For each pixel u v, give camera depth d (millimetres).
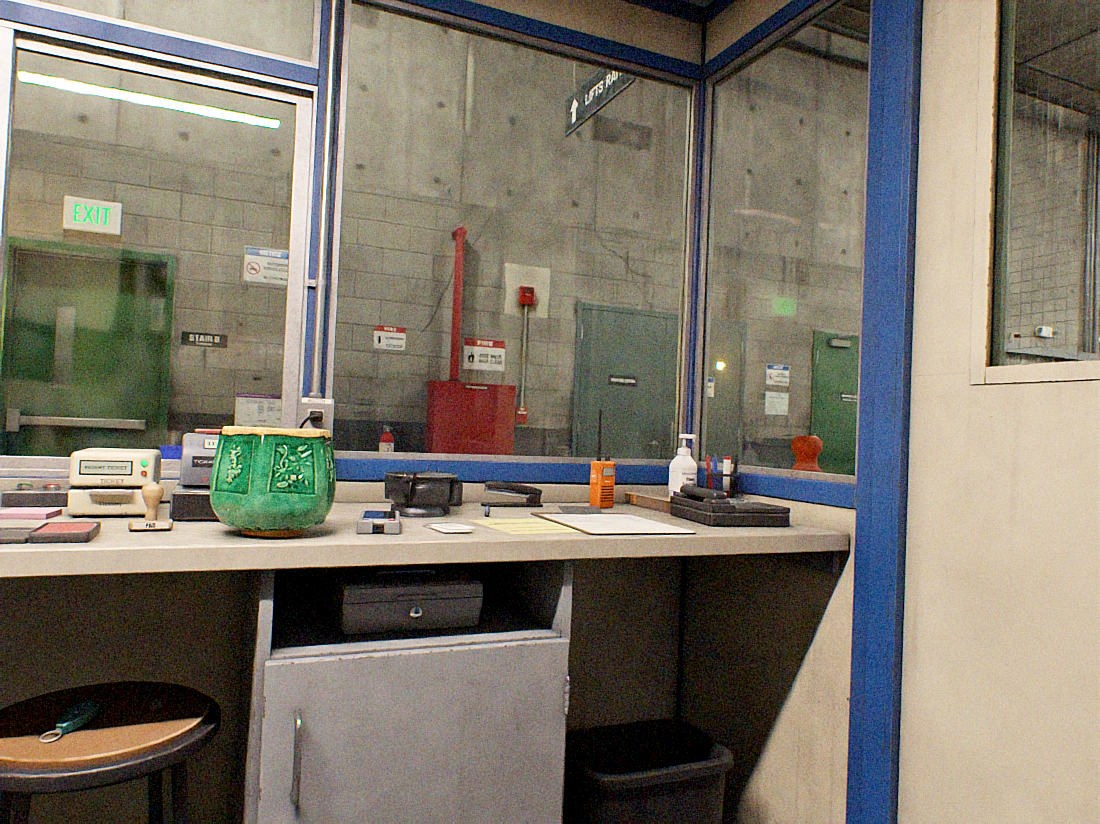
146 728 1130
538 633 1319
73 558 1006
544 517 1554
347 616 1256
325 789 1138
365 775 1161
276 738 1110
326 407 1664
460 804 1222
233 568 1084
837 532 1545
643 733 1777
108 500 1301
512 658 1258
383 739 1173
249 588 1459
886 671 1440
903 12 1477
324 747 1137
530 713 1271
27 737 1082
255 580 1260
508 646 1256
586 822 1527
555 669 1289
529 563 1463
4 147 1485
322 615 1379
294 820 1120
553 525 1458
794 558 1668
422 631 1301
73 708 1135
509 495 1777
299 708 1123
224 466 1143
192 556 1063
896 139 1477
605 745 1736
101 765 1032
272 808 1108
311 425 1651
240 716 1561
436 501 1502
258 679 1120
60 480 1500
